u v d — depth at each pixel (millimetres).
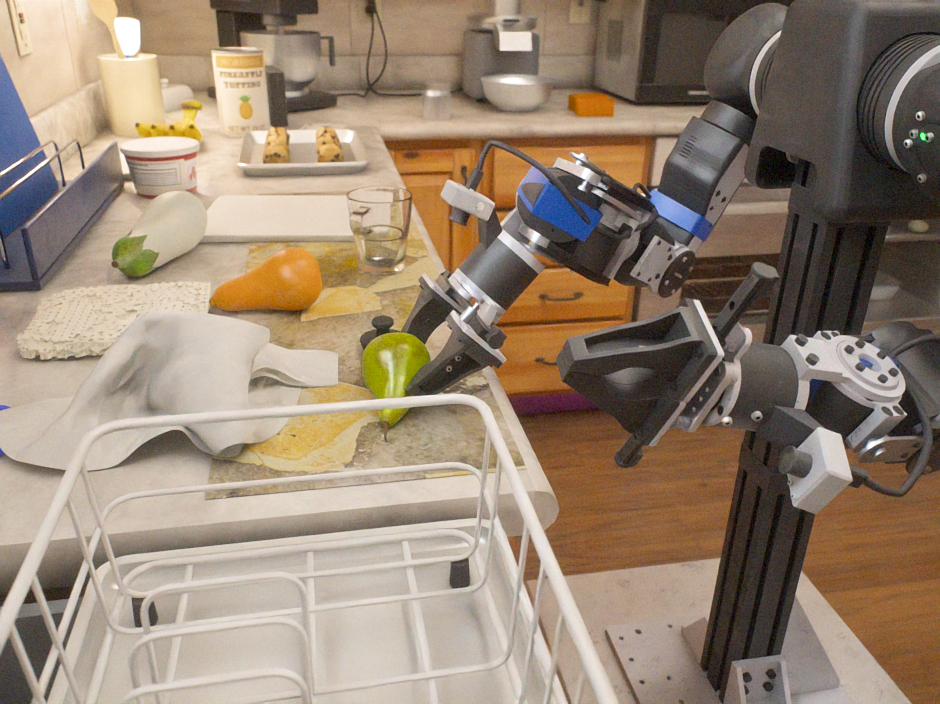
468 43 2271
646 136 2104
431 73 2490
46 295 904
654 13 2154
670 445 2343
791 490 469
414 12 2419
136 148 1260
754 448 826
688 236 832
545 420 2460
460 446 631
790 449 463
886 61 592
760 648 903
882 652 1641
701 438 2381
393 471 509
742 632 886
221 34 2164
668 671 977
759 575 853
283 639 477
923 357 545
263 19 2026
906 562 1894
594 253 719
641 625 1045
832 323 730
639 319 2308
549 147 2049
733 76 771
